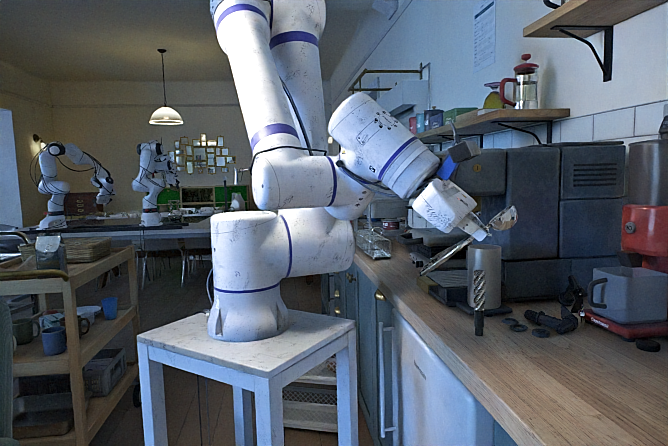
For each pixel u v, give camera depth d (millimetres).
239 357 932
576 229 1082
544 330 887
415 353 1080
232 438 2138
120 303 4531
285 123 881
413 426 1122
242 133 7217
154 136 7062
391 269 1518
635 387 664
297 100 1121
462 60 2205
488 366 749
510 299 1080
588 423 574
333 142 7293
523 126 1686
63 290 1647
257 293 1035
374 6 3408
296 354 939
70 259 2052
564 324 883
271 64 986
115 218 4972
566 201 1073
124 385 2176
